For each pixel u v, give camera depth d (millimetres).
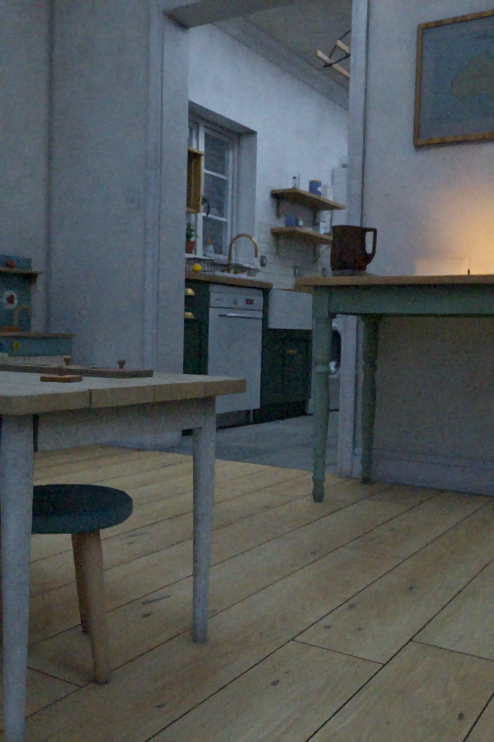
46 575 1783
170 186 3665
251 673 1296
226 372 4466
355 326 3078
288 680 1274
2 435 1015
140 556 1951
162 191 3614
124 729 1104
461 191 2856
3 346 3342
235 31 5393
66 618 1520
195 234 5453
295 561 1942
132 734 1091
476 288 2309
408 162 2961
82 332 3900
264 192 5886
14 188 3803
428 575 1855
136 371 1338
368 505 2606
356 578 1818
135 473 3079
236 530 2231
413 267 2963
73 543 1401
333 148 6888
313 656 1371
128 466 3232
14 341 3421
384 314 2952
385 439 3047
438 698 1224
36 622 1496
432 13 2893
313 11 5193
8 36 3725
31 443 1024
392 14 2976
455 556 2022
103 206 3798
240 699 1203
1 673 1273
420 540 2174
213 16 3583
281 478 3051
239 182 5850
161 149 3594
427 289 2389
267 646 1410
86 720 1126
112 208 3767
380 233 3031
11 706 1033
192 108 5197
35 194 3921
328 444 4035
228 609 1593
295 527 2283
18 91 3794
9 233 3790
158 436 3681
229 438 4166
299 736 1097
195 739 1082
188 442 3977
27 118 3852
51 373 1385
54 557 1924
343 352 3114
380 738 1098
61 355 3678
